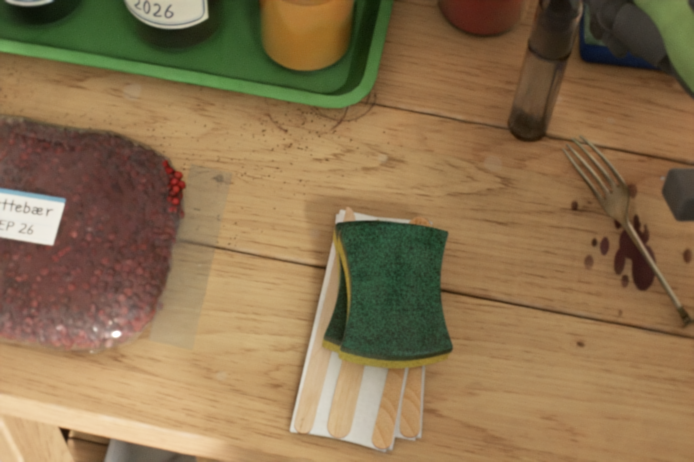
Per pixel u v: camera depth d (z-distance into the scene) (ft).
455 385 2.993
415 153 3.264
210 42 3.384
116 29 3.396
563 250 3.156
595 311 3.086
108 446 5.209
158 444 3.012
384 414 2.927
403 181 3.227
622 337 3.058
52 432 4.154
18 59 3.358
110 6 3.428
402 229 2.893
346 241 2.874
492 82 3.366
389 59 3.388
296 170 3.232
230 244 3.137
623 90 3.369
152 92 3.322
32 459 3.965
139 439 3.009
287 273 3.107
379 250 2.872
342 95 3.248
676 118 3.336
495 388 2.993
